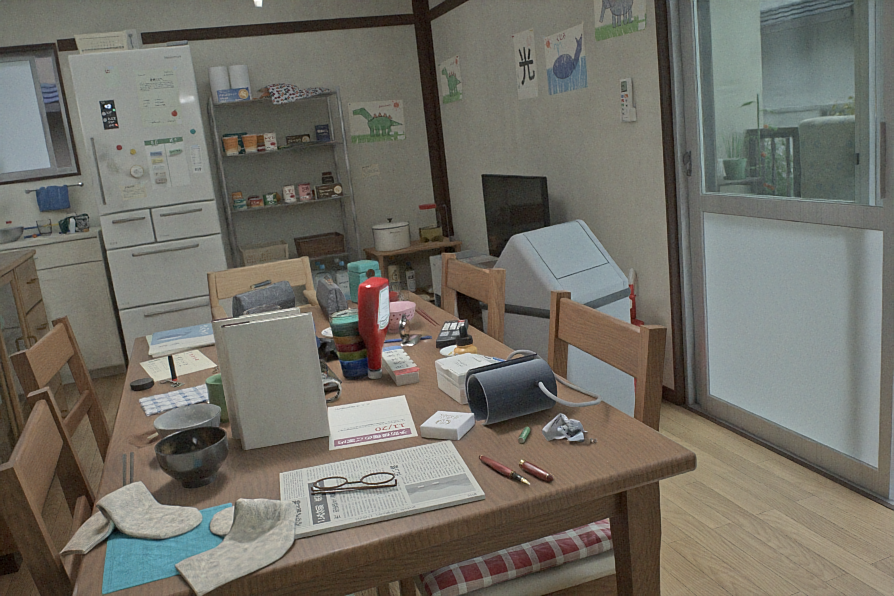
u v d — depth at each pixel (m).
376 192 5.226
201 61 4.715
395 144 5.213
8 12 4.321
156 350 1.996
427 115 5.243
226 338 1.246
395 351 1.691
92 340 4.368
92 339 4.367
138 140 4.032
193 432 1.220
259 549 0.940
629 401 2.542
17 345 2.894
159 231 4.147
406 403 1.424
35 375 1.625
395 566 1.027
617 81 3.091
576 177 3.558
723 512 2.238
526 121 3.956
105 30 4.507
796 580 1.878
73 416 1.810
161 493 1.152
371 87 5.092
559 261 2.372
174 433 1.206
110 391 4.156
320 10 4.898
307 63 4.929
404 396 1.463
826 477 2.361
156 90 4.016
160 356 1.974
